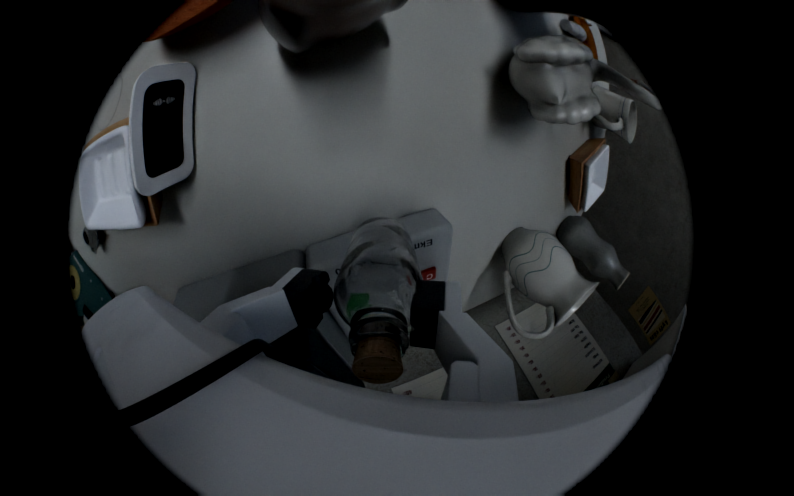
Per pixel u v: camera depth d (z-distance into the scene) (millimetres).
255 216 186
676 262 386
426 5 105
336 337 218
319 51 118
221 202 166
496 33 128
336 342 209
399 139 183
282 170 169
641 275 744
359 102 153
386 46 127
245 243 199
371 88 148
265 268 192
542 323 386
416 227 206
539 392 280
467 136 198
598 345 296
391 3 68
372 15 70
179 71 73
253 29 88
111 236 120
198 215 163
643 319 691
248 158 153
